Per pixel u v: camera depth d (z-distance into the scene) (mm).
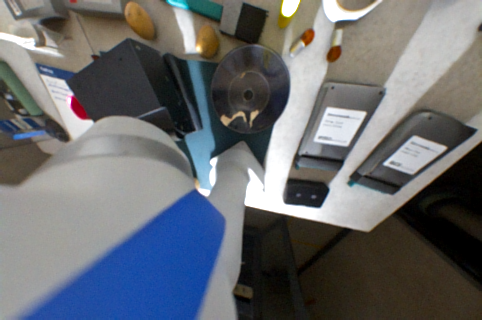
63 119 402
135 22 203
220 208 179
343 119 236
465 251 1051
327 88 217
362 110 223
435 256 836
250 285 1359
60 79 330
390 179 276
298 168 314
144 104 202
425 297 837
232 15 202
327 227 1659
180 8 219
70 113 383
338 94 219
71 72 313
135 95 197
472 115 215
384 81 217
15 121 406
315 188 320
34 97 387
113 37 261
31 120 438
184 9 219
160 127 232
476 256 1019
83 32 266
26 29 226
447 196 1060
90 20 253
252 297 1275
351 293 1332
